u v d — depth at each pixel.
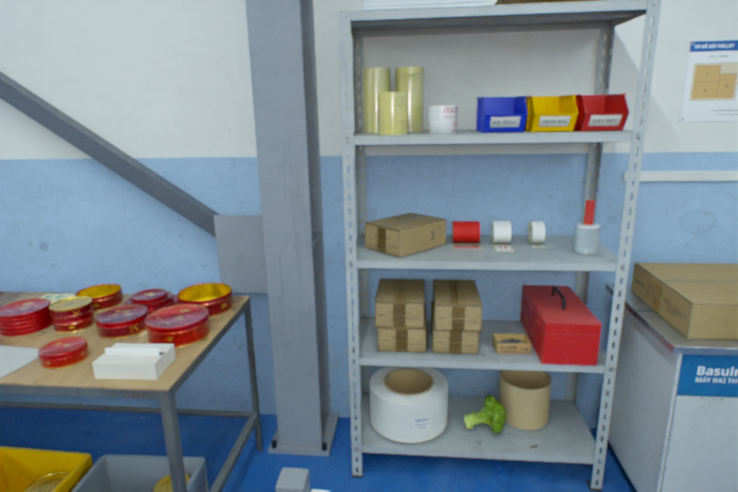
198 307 1.752
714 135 1.959
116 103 2.166
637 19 1.880
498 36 1.944
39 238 2.374
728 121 1.941
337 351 2.372
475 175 2.092
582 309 1.908
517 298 2.214
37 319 1.743
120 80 2.138
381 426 2.063
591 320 1.809
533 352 1.932
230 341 2.416
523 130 1.707
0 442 2.325
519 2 1.586
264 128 1.879
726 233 2.051
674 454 1.649
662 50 1.899
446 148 2.075
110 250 2.353
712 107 1.930
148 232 2.309
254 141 2.148
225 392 2.495
